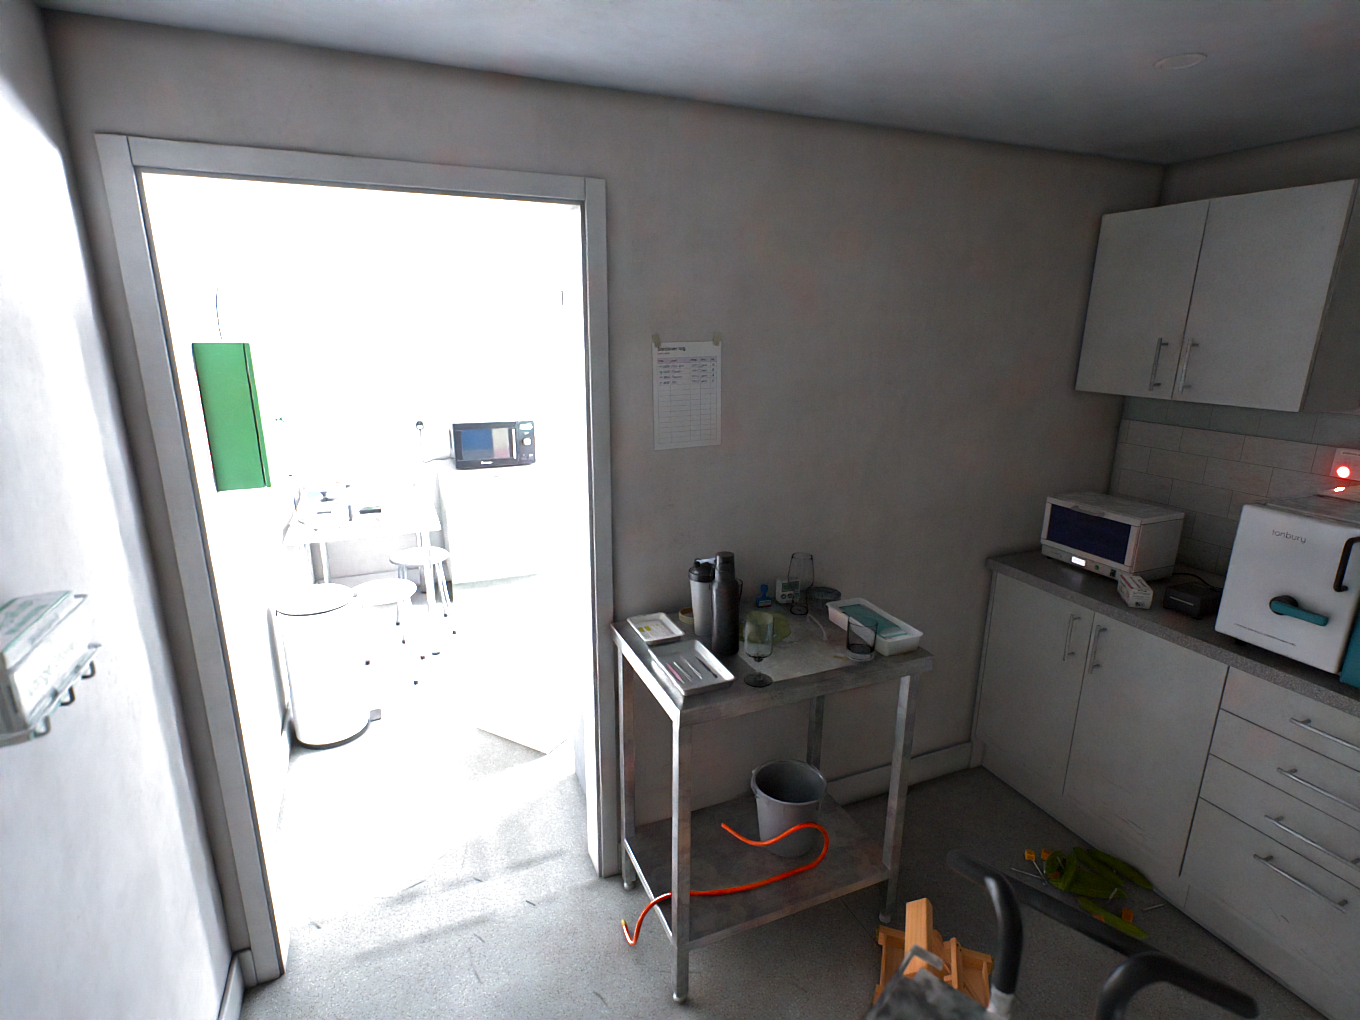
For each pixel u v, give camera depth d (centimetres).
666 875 203.2
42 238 120.1
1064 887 219.3
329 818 254.4
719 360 199.8
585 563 204.3
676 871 174.6
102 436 136.5
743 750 239.2
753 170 190.0
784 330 205.7
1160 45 142.4
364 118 152.8
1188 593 209.4
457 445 420.2
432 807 260.5
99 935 114.5
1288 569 174.4
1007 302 236.0
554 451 930.1
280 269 404.5
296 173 149.5
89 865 113.5
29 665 85.9
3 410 101.9
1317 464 216.4
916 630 189.6
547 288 1130.4
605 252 178.8
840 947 203.5
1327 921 176.8
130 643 139.6
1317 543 168.5
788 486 219.8
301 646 282.2
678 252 187.5
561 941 204.7
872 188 205.5
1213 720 197.1
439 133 159.1
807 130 193.2
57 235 126.1
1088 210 239.9
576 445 200.7
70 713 112.4
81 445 126.7
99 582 128.2
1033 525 268.0
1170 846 212.0
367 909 215.3
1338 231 183.6
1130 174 243.3
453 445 424.9
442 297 441.4
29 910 95.5
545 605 446.0
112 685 129.2
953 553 255.1
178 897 151.6
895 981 92.1
